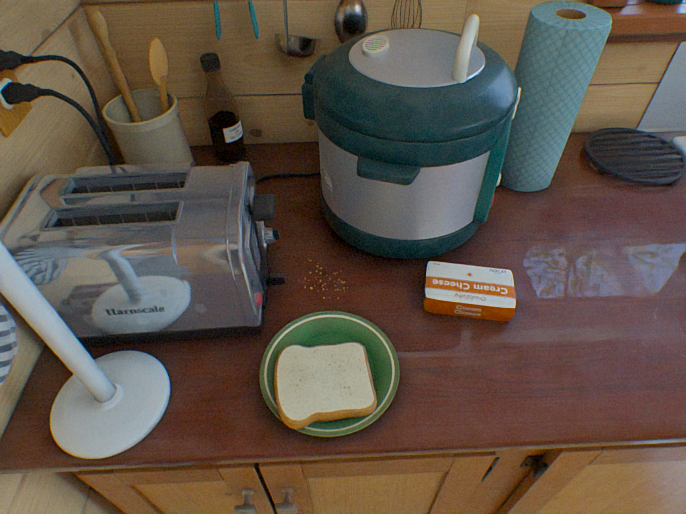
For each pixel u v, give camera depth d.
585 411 0.541
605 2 0.754
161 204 0.529
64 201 0.533
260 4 0.751
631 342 0.605
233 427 0.533
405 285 0.676
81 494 0.687
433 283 0.637
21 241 0.493
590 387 0.562
